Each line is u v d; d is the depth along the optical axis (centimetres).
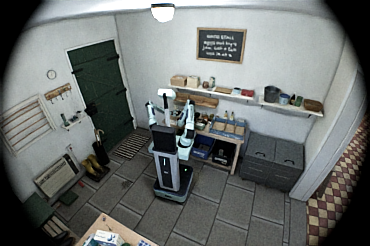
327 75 176.8
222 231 198.8
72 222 205.7
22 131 168.6
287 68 194.5
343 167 265.7
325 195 225.8
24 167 179.5
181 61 252.3
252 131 264.9
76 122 226.9
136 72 302.6
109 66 278.7
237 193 243.3
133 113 365.6
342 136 153.6
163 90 160.4
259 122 251.0
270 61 199.2
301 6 73.5
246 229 198.9
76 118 235.0
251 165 237.5
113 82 293.4
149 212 222.5
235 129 247.1
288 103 206.8
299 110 192.3
